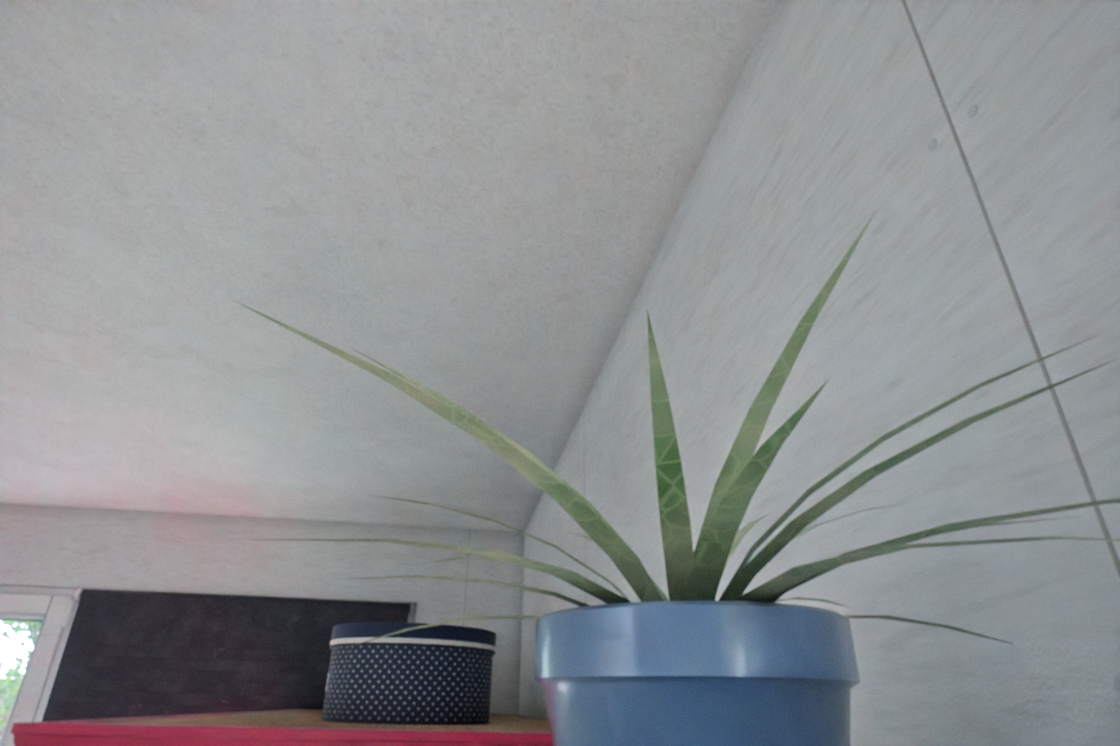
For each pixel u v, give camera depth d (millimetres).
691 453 824
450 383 1501
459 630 1184
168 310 1239
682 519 272
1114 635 280
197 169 906
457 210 976
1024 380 337
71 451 1972
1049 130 334
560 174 906
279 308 1227
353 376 1478
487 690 1218
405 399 1585
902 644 411
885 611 430
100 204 974
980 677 349
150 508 2556
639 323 1136
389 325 1276
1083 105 316
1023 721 320
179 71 764
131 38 726
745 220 714
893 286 450
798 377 571
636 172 900
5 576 2415
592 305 1201
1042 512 216
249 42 729
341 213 985
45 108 815
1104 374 294
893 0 476
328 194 948
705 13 691
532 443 1835
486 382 1494
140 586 2466
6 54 746
